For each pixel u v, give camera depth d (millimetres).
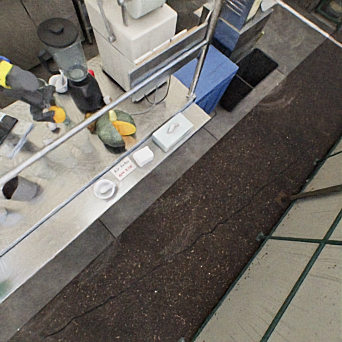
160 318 1459
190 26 2527
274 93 2318
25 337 1334
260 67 1898
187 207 1754
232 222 1757
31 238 806
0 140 863
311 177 1850
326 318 777
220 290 1567
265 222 1792
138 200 1724
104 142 875
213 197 1813
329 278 902
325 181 1606
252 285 1293
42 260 786
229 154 1980
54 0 1654
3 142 872
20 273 763
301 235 1303
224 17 1420
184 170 1867
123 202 1703
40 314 1384
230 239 1706
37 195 831
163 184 1798
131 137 970
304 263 1091
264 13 1509
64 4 1729
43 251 796
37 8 1609
